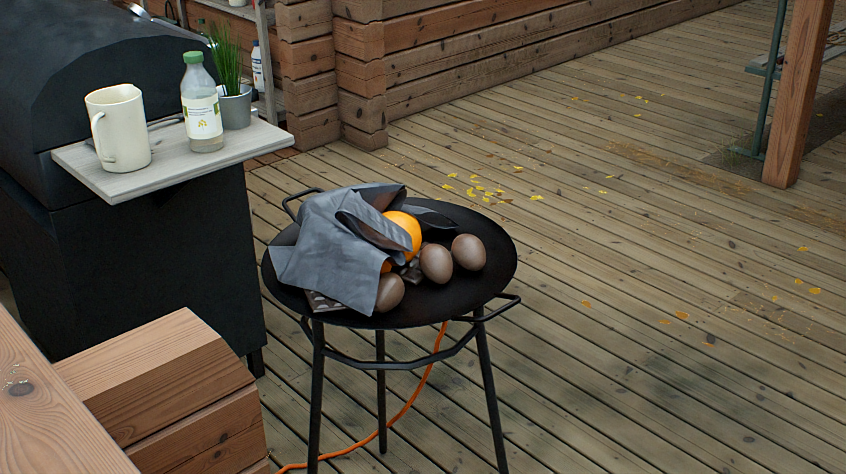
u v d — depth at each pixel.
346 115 3.845
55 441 0.936
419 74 4.141
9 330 1.123
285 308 2.734
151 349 1.260
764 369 2.418
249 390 1.368
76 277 1.923
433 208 1.725
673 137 3.898
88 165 1.702
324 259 1.435
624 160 3.684
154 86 1.884
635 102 4.298
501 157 3.740
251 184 3.542
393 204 1.564
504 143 3.868
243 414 1.374
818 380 2.370
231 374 1.325
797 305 2.695
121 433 1.223
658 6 5.335
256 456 1.429
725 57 4.914
